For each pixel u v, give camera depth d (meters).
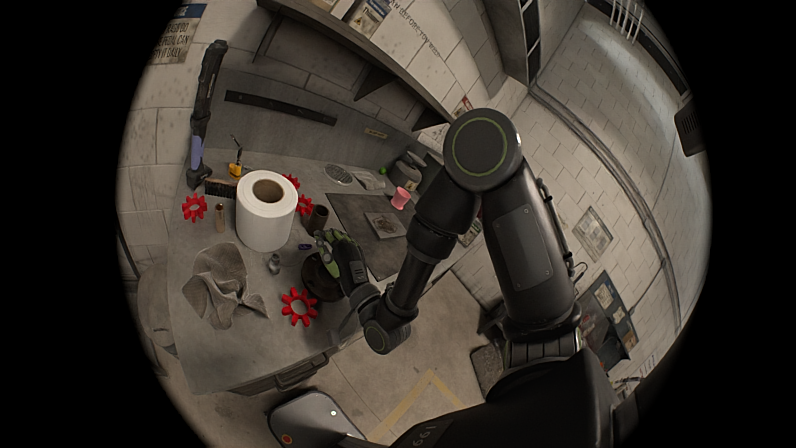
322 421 0.442
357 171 0.941
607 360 1.108
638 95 0.847
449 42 0.780
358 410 0.720
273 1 0.157
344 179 0.771
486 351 1.446
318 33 0.417
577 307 0.137
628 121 1.090
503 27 0.748
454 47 0.829
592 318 1.440
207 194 0.277
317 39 0.432
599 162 1.474
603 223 1.468
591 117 1.464
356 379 0.890
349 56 0.562
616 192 1.344
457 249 0.998
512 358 0.150
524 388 0.096
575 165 1.679
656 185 0.867
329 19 0.284
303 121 0.596
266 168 0.509
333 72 0.570
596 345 1.134
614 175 1.337
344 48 0.524
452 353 1.492
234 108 0.354
